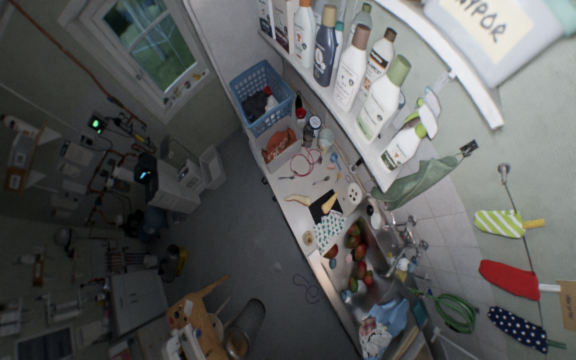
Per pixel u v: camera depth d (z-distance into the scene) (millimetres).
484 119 146
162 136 1109
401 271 669
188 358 603
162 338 912
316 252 767
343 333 1290
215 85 1253
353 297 887
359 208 823
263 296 1456
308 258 756
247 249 1611
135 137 774
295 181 882
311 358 1217
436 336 513
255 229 1676
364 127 389
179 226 1688
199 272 1516
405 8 118
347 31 427
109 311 546
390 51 277
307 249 773
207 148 1745
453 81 190
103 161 618
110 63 370
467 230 260
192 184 1540
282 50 583
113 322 522
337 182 872
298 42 457
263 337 1307
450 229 333
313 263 751
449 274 368
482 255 208
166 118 1028
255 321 1090
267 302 1436
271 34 606
